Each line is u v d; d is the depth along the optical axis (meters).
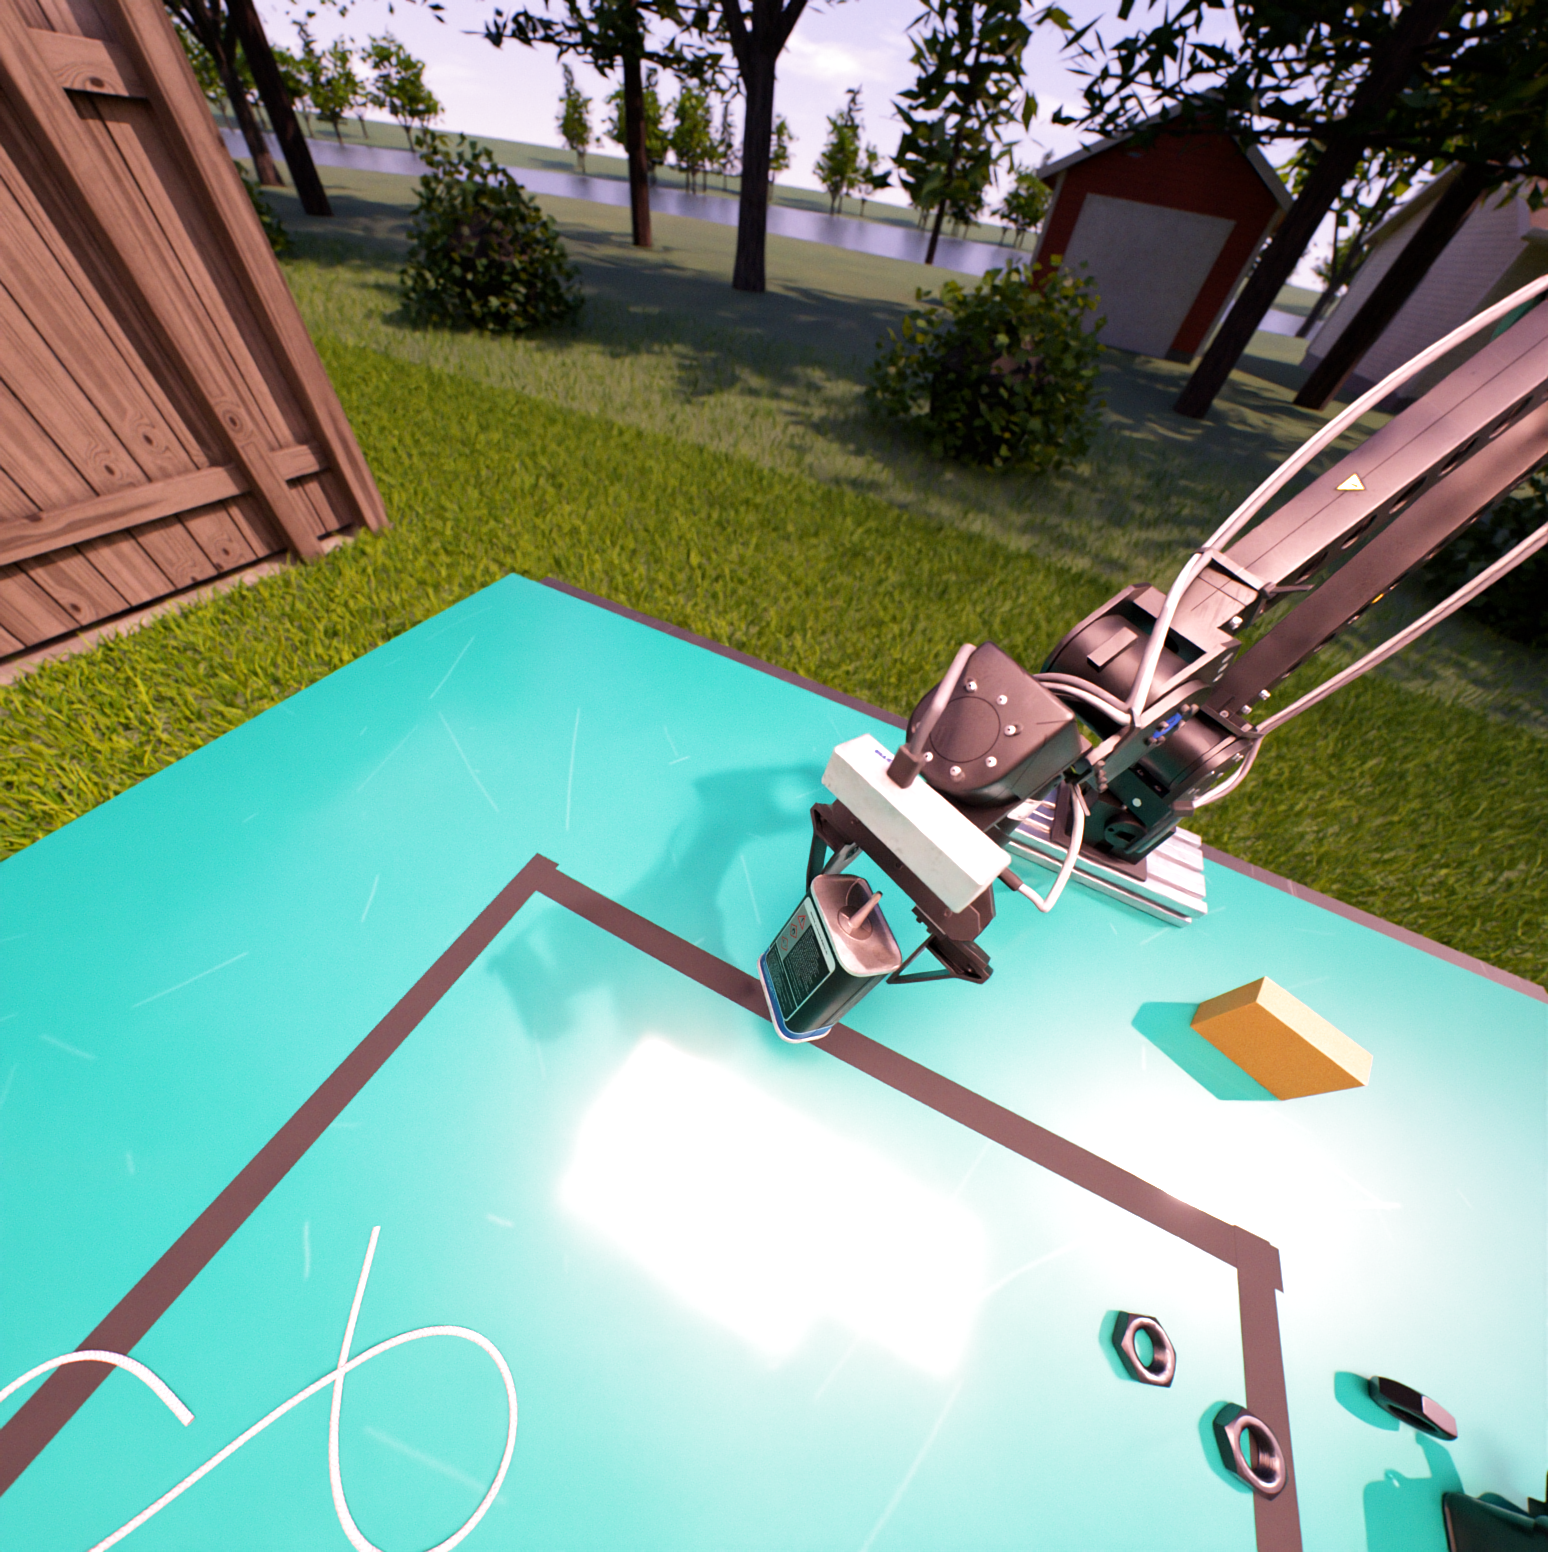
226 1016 0.409
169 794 0.530
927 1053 0.459
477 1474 0.280
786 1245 0.363
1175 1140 0.434
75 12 1.171
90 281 1.360
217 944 0.442
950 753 0.247
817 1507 0.287
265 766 0.567
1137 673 0.247
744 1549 0.274
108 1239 0.319
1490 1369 0.356
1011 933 0.546
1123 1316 0.351
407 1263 0.332
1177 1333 0.353
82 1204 0.327
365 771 0.579
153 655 1.610
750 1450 0.298
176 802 0.525
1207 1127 0.443
